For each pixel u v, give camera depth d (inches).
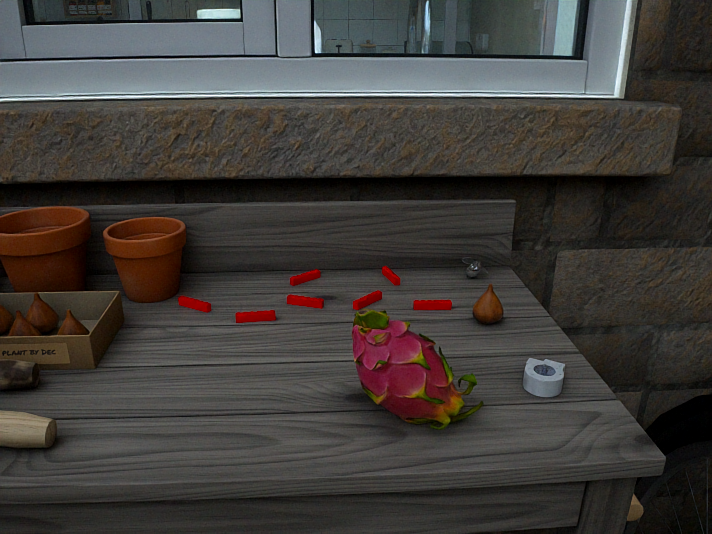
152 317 29.47
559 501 20.98
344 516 20.52
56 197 35.95
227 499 19.90
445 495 20.49
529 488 20.65
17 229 31.23
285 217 33.91
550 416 22.13
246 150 33.15
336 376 24.65
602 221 39.16
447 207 34.36
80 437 20.78
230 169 33.48
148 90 35.32
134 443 20.54
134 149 32.69
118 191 36.09
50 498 18.75
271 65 35.31
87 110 31.78
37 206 36.07
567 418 22.01
